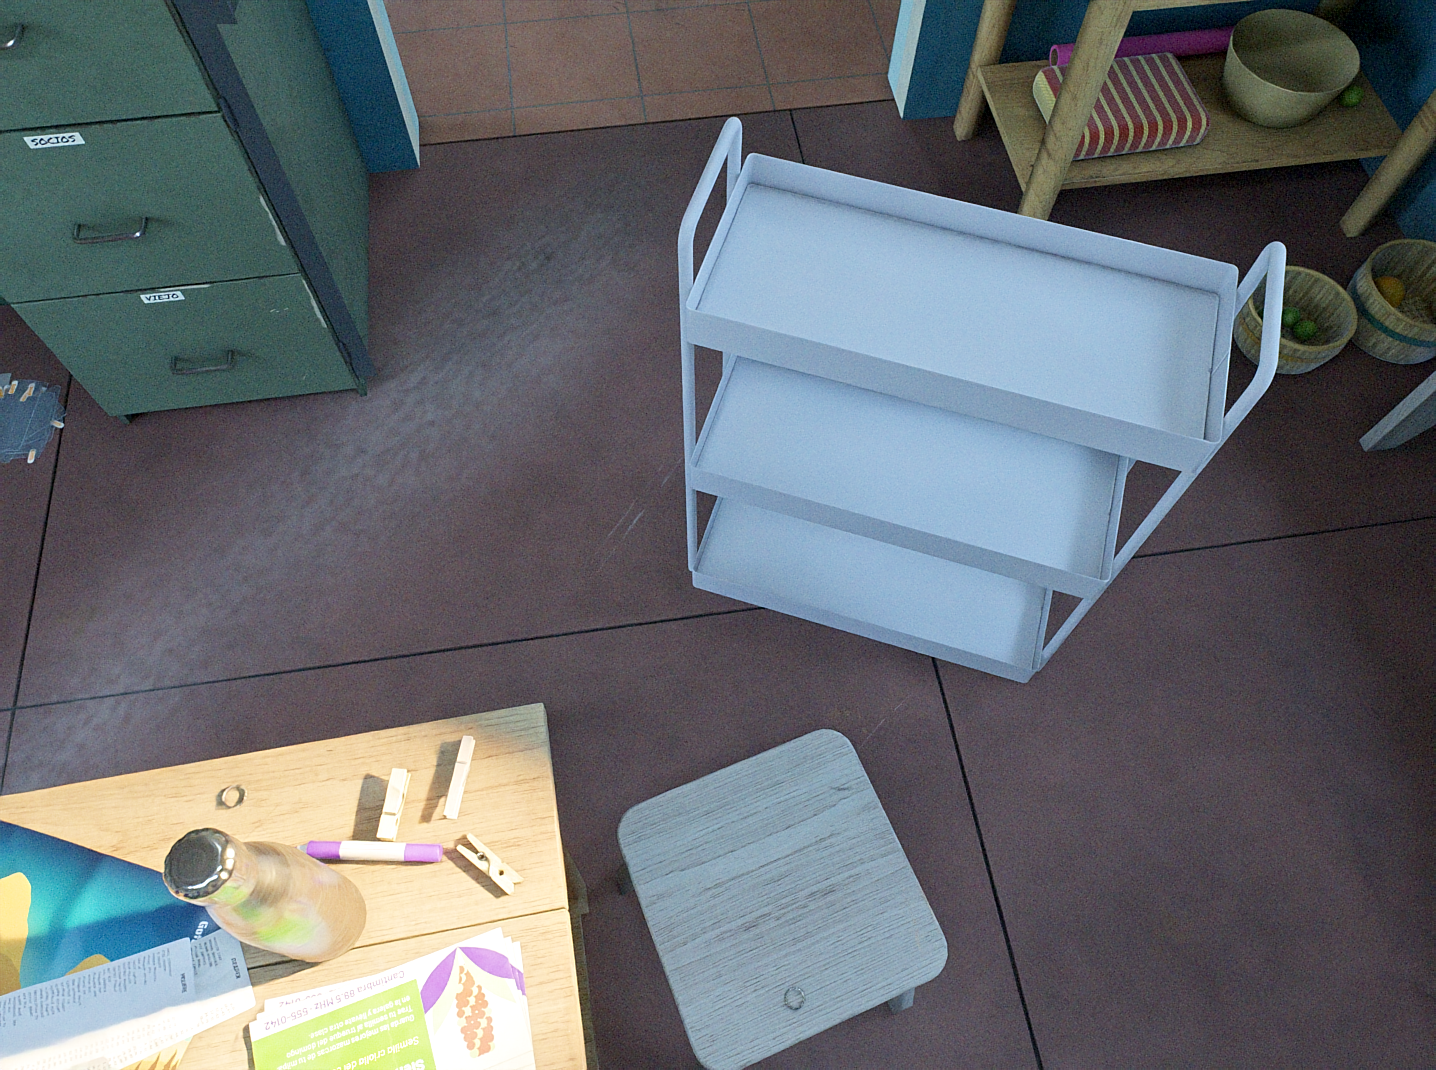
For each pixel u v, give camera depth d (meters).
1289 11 2.100
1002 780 1.681
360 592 1.822
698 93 2.420
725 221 1.263
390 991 0.854
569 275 2.162
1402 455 1.978
